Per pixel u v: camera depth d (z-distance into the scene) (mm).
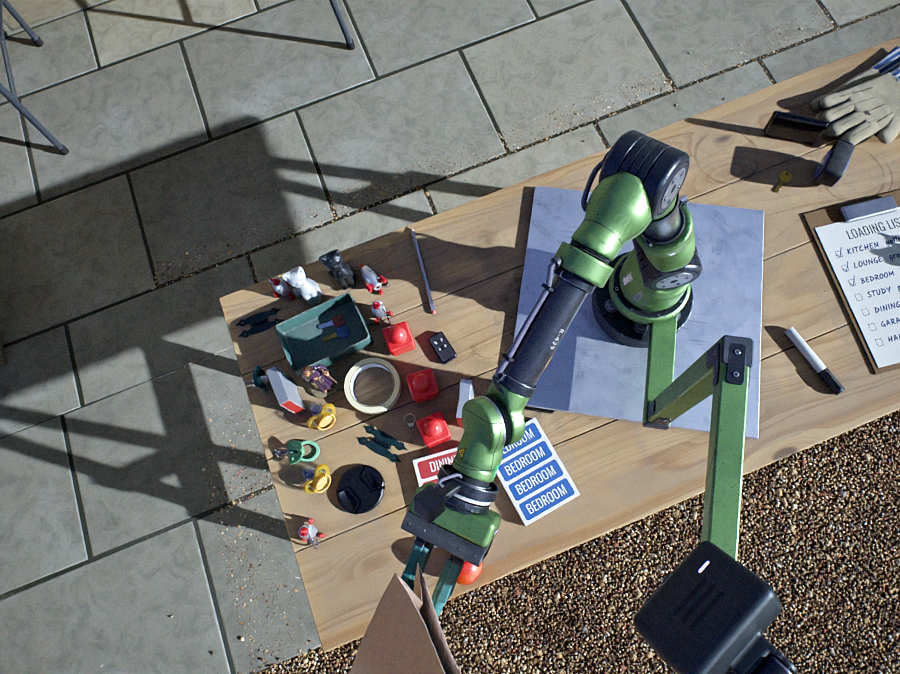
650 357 1065
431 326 1206
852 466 1813
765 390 1136
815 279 1191
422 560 719
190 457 1928
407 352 1194
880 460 1814
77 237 2171
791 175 1253
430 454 1136
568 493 1088
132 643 1782
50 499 1915
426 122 2228
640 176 661
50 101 2345
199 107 2303
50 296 2112
